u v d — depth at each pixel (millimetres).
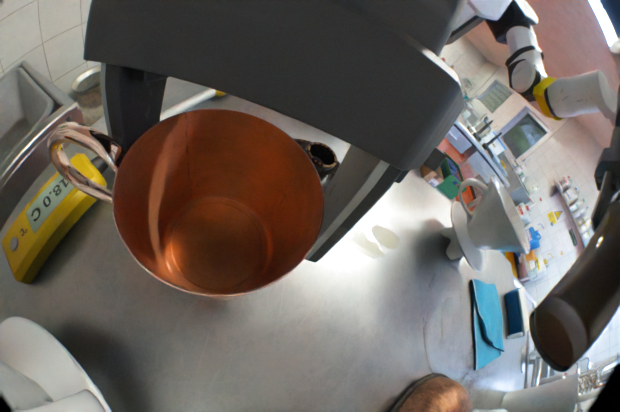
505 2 144
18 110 138
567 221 1146
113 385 55
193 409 71
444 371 141
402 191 263
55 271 69
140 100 58
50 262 69
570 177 1197
